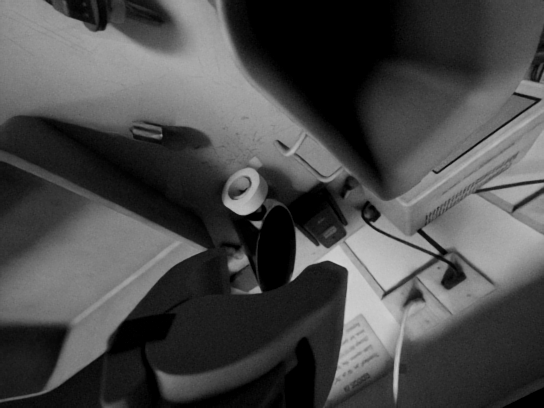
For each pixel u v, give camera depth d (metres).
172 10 0.161
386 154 0.215
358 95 0.244
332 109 0.264
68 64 0.158
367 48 0.237
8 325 0.286
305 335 0.096
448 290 0.405
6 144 0.129
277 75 0.095
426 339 0.414
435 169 0.283
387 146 0.216
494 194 0.460
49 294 0.280
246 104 0.228
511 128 0.261
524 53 0.150
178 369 0.073
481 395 0.358
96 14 0.128
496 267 0.411
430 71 0.198
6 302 0.263
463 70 0.176
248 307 0.101
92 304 0.324
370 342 0.450
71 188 0.144
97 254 0.269
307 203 0.353
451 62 0.177
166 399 0.076
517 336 0.366
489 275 0.411
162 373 0.072
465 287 0.396
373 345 0.446
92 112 0.180
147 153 0.219
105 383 0.070
